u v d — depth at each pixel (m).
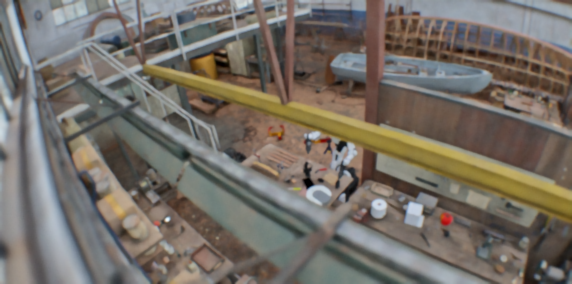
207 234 4.407
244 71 10.036
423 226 3.079
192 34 5.375
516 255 2.432
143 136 1.526
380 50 2.919
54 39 7.310
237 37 6.125
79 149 2.211
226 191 1.066
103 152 6.950
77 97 4.019
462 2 9.348
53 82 4.146
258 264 3.859
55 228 0.391
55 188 0.576
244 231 0.958
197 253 3.115
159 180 4.879
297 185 4.059
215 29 5.788
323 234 0.722
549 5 6.909
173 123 7.882
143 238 1.502
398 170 3.492
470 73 6.792
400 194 3.555
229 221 1.006
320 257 0.793
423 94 2.808
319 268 0.782
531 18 7.682
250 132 6.982
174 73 3.064
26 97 1.210
